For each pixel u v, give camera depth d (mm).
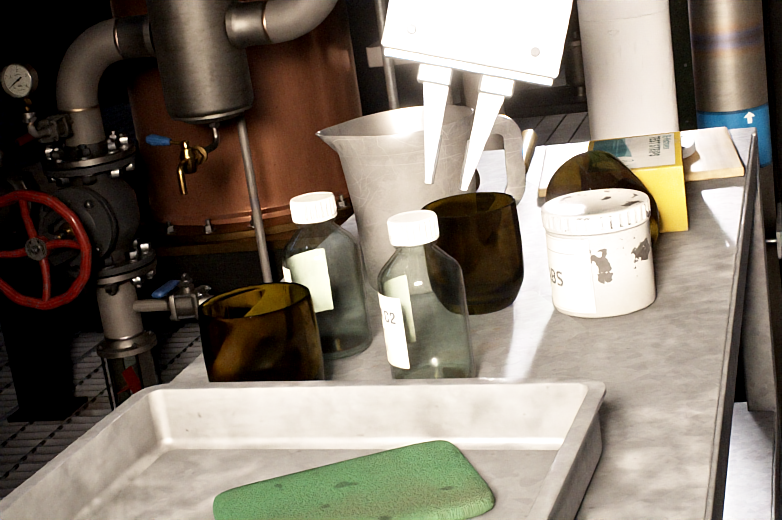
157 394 914
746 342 1675
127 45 2518
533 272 1200
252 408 896
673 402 887
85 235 2405
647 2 1444
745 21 1985
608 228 1038
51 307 2458
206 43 2444
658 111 1474
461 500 763
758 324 1665
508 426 841
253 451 893
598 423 812
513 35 877
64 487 817
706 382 911
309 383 882
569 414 826
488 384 838
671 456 811
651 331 1017
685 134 1599
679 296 1084
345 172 1188
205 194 3240
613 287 1052
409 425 863
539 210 1402
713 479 781
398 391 858
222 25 2453
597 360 976
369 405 868
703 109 2043
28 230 2440
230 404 900
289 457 875
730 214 1288
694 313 1042
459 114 1224
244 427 902
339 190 3313
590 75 1488
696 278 1121
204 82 2458
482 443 848
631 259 1051
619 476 795
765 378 1681
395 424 866
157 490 857
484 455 836
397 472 809
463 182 896
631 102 1467
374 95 6369
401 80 6366
